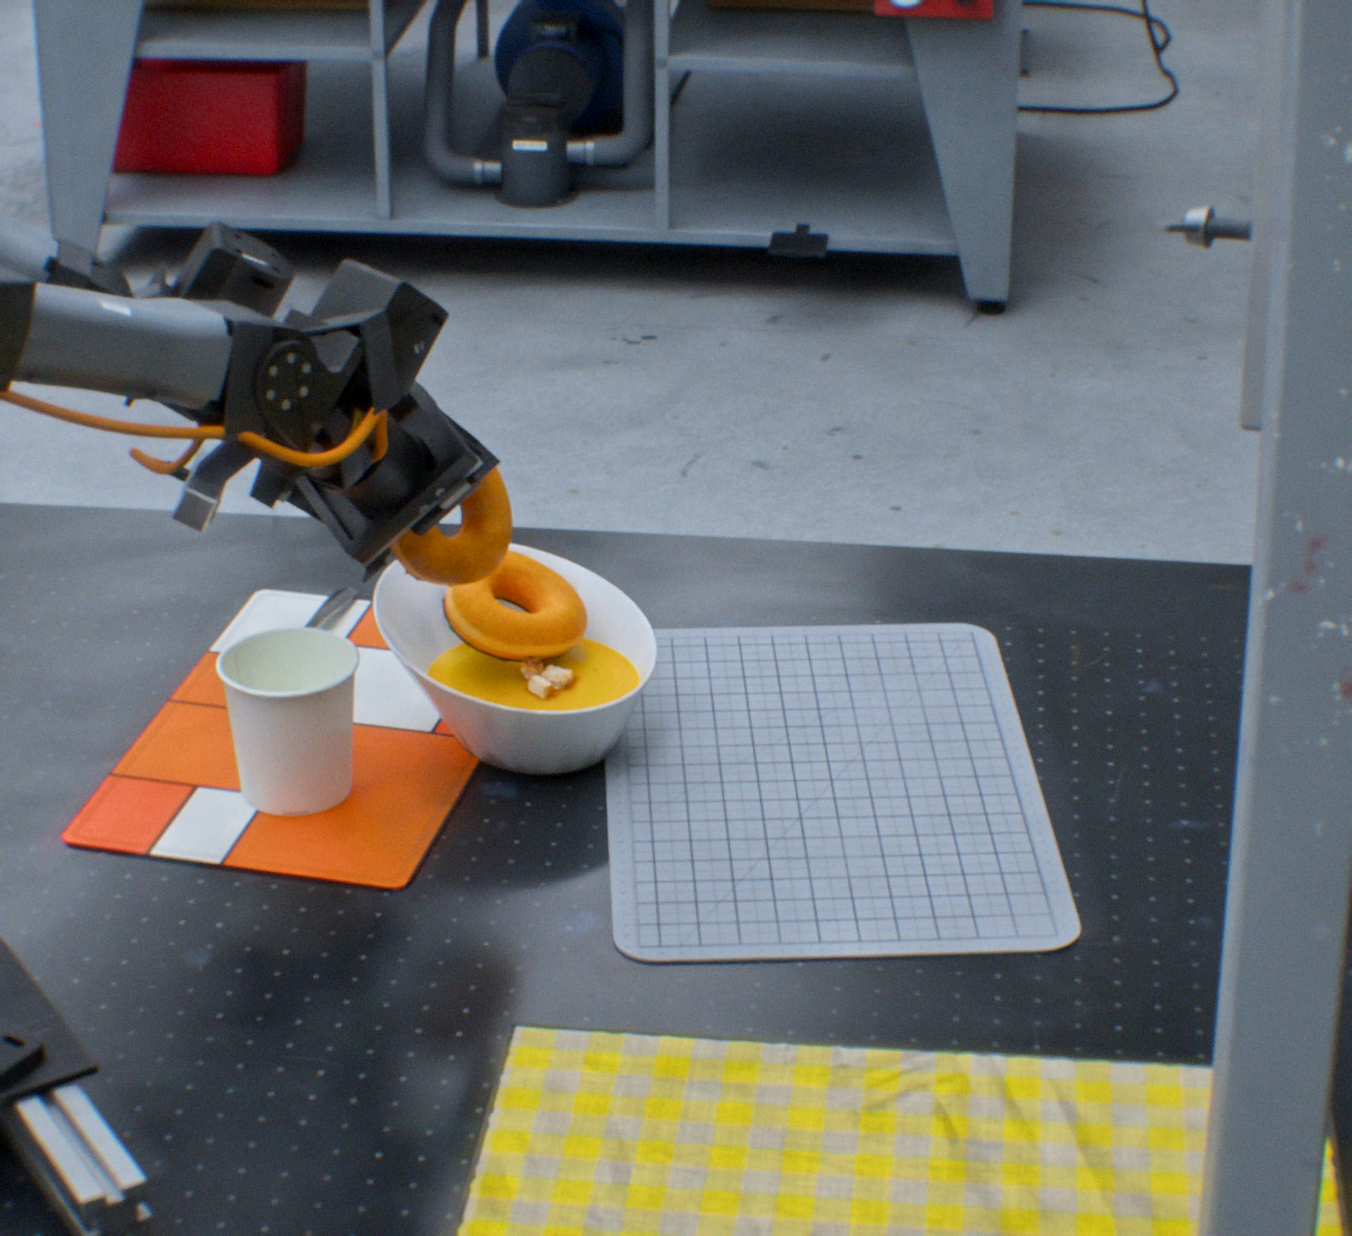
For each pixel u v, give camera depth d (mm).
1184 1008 1816
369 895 1934
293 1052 1778
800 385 4977
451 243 5597
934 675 2196
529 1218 1636
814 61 5103
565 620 2098
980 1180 1665
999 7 5002
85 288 1936
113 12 5190
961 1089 1742
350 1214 1640
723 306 5301
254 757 2000
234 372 1687
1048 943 1878
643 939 1884
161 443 4772
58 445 4768
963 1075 1755
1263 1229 1041
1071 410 4886
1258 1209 1040
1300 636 994
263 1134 1705
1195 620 2280
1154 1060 1768
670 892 1933
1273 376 983
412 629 2109
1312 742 1001
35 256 1925
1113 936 1888
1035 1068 1760
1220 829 2004
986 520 4508
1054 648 2239
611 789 2050
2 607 2303
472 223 5314
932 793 2045
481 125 5823
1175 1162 1677
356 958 1869
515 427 4822
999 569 2359
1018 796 2040
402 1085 1749
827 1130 1708
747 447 4750
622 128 5763
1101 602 2307
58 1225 1628
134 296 1950
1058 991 1834
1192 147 6134
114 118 5283
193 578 2347
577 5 5632
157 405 4911
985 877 1948
